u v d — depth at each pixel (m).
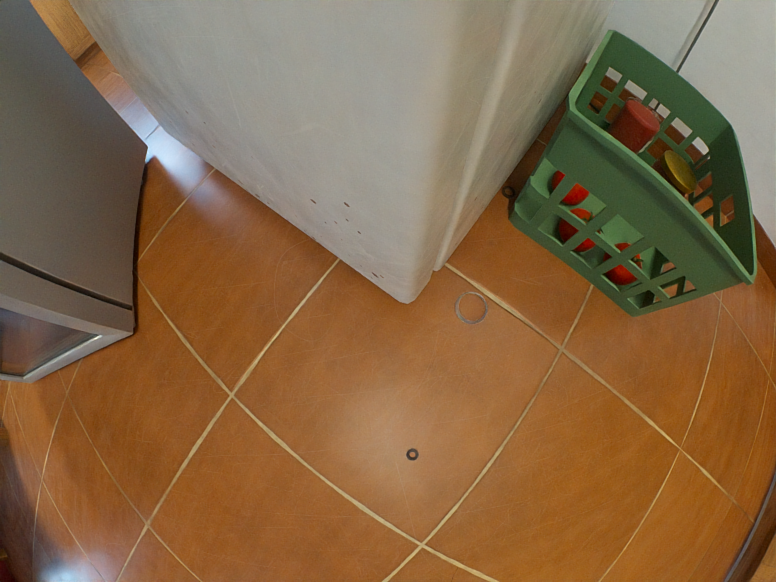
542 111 0.274
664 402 0.338
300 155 0.157
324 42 0.069
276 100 0.116
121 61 0.195
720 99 0.268
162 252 0.417
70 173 0.248
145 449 0.330
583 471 0.320
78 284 0.262
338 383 0.362
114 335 0.339
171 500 0.309
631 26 0.305
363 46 0.064
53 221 0.218
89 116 0.275
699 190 0.452
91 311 0.280
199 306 0.390
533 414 0.346
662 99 0.322
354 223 0.200
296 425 0.347
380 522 0.313
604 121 0.457
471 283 0.394
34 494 0.261
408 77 0.068
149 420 0.343
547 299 0.386
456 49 0.060
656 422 0.331
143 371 0.363
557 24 0.106
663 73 0.281
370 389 0.359
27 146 0.151
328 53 0.073
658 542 0.267
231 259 0.409
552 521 0.303
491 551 0.296
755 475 0.262
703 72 0.259
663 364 0.355
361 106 0.090
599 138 0.204
